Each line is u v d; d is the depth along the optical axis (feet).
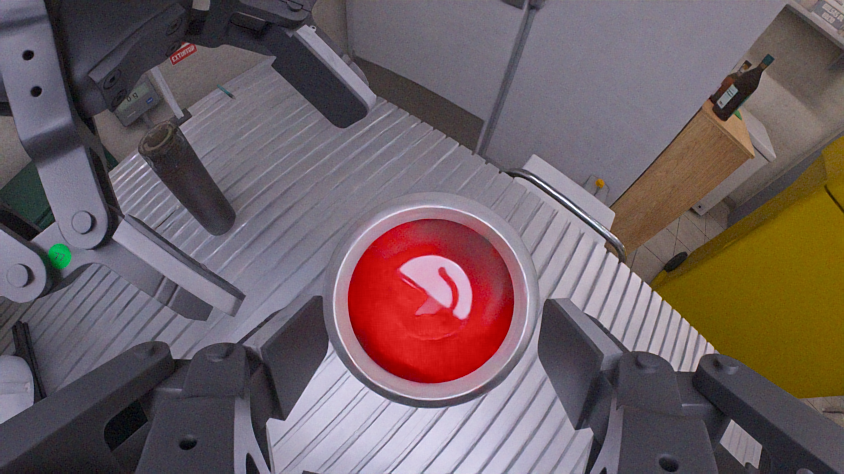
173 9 0.170
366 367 0.231
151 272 0.184
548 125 4.501
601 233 2.146
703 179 3.045
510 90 4.529
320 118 2.352
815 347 1.690
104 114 2.887
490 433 1.364
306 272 1.729
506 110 4.878
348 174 2.083
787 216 1.888
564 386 0.218
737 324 2.740
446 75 4.902
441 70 4.887
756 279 2.395
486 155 5.986
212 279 0.209
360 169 2.160
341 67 0.288
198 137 2.209
